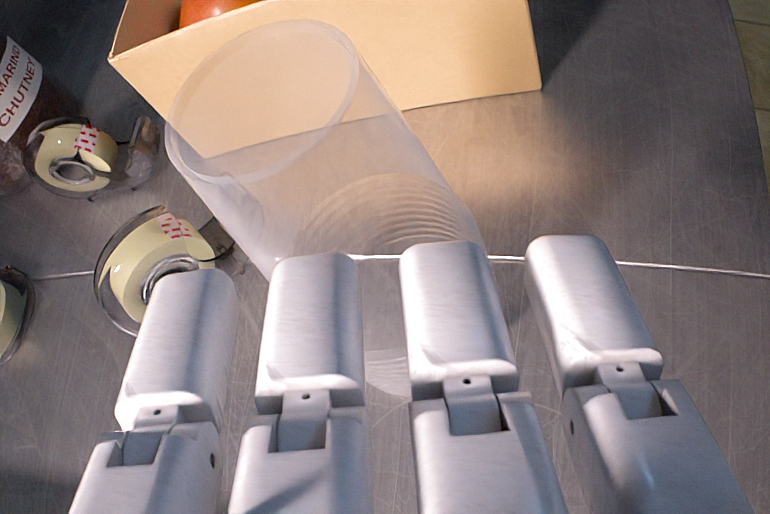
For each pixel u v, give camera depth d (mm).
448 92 330
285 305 90
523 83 321
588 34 326
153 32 313
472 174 327
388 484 309
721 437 271
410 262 96
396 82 321
